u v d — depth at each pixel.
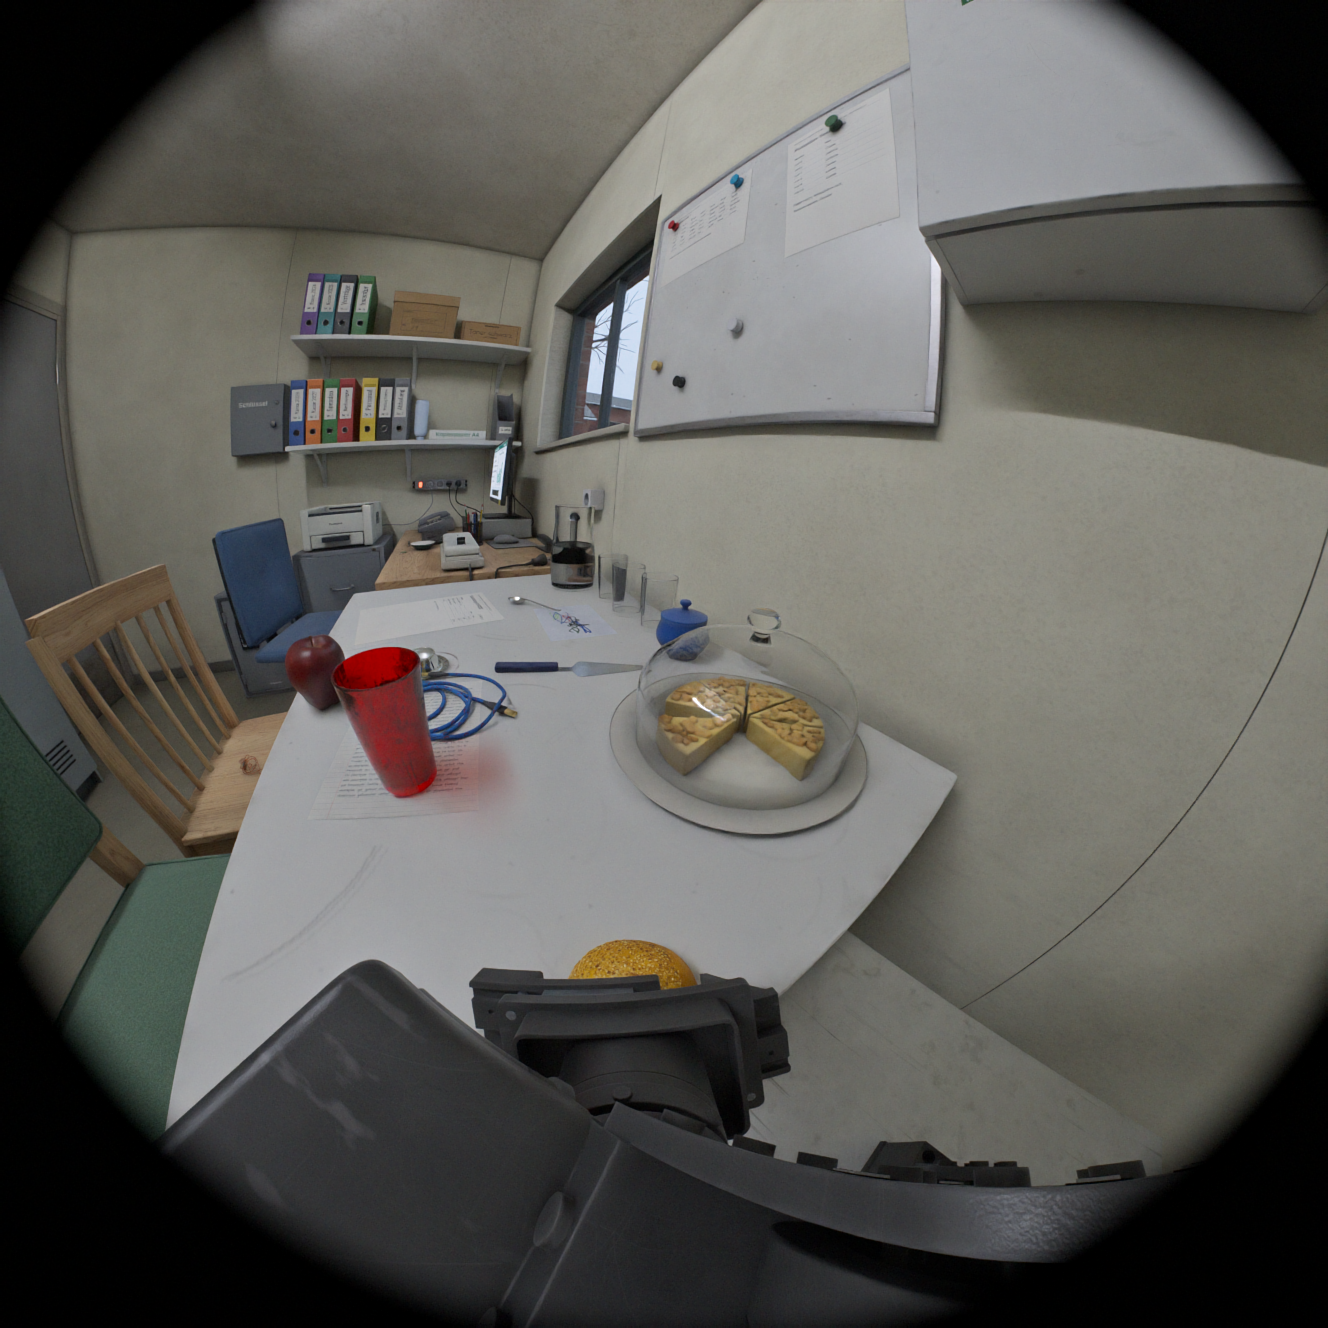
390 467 1.589
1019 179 0.113
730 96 0.394
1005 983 0.277
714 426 0.645
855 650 0.501
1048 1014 0.214
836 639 0.525
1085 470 0.233
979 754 0.359
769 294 0.483
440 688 0.418
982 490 0.330
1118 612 0.225
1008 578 0.322
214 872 0.220
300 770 0.237
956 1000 0.331
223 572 0.671
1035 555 0.293
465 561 0.994
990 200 0.137
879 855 0.260
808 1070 0.166
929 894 0.401
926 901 0.403
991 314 0.261
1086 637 0.255
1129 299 0.141
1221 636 0.141
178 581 0.934
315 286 0.818
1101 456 0.216
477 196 0.930
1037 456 0.271
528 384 1.766
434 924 0.163
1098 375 0.195
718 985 0.108
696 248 0.587
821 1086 0.152
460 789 0.284
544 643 0.607
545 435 1.652
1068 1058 0.166
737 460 0.635
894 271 0.320
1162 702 0.188
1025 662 0.313
